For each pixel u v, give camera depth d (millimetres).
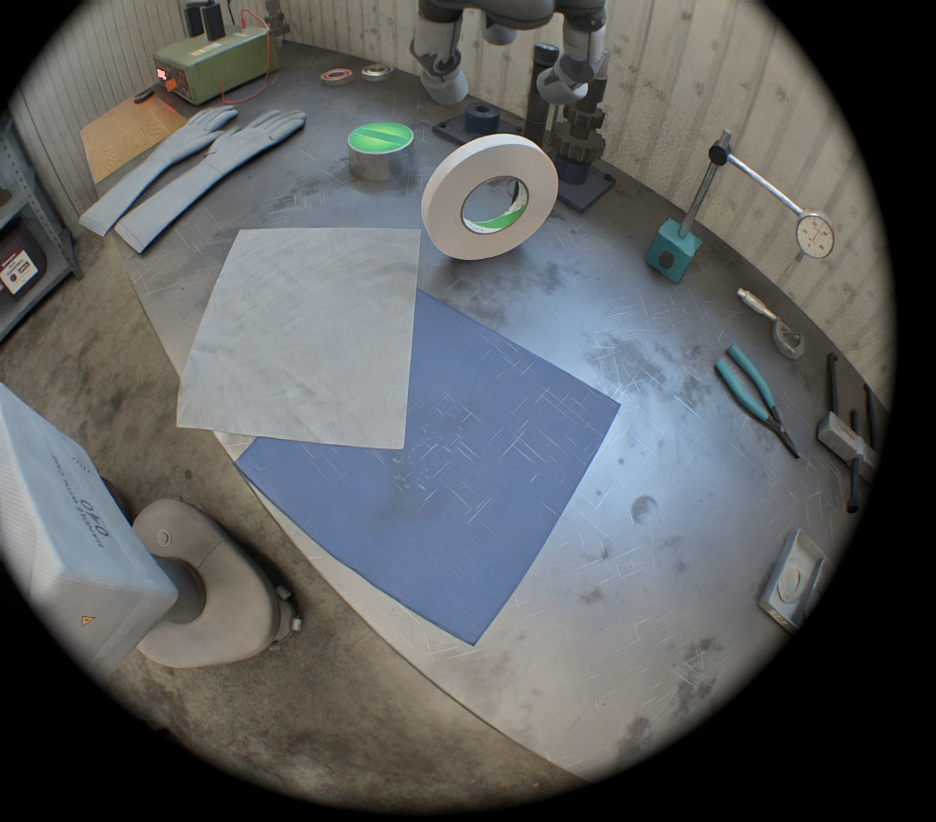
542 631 293
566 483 369
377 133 605
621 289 499
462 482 373
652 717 223
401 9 750
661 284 506
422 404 414
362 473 377
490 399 418
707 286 507
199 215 583
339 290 493
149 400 1361
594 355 446
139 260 535
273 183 617
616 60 525
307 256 525
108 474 1186
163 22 1506
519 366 439
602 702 244
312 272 509
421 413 409
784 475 349
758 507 334
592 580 316
